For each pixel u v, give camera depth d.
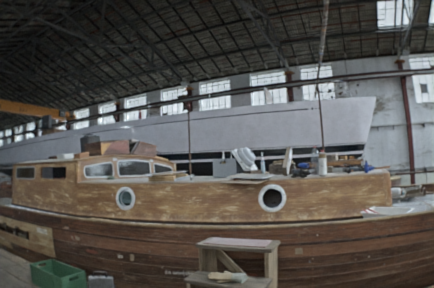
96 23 14.189
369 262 1.997
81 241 2.719
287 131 10.891
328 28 13.198
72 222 2.768
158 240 2.436
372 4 11.134
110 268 2.599
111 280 2.180
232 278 1.728
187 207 3.129
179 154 11.663
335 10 11.977
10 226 3.420
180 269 2.379
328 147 10.819
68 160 3.788
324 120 10.634
